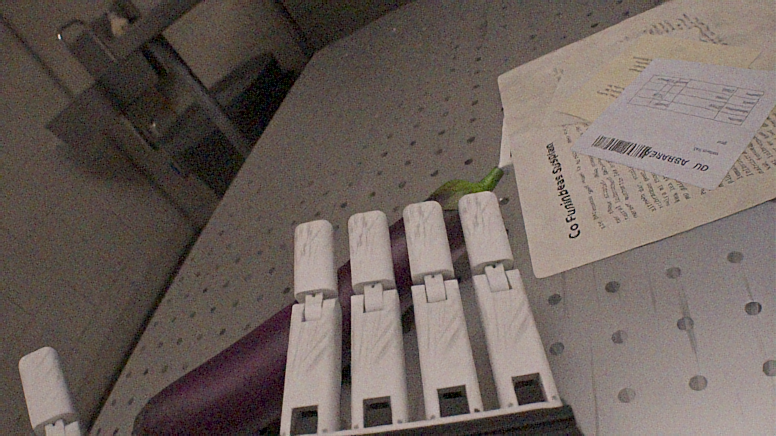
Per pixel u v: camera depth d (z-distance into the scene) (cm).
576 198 25.0
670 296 18.4
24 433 157.0
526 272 23.5
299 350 15.0
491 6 51.2
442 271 16.4
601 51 33.3
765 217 18.1
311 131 52.9
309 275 17.0
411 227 17.4
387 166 38.3
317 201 40.5
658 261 19.8
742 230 18.4
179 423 22.5
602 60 32.4
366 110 48.7
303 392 13.9
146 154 228.2
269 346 23.3
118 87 163.5
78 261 195.9
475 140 34.2
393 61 54.8
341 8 165.1
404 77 49.6
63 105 206.5
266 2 167.7
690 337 16.8
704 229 19.5
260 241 41.1
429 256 16.6
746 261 17.4
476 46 45.6
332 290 16.8
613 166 25.1
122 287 210.7
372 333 15.0
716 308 17.0
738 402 14.3
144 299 218.2
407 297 23.8
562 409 10.7
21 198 180.6
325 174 43.3
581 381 18.2
